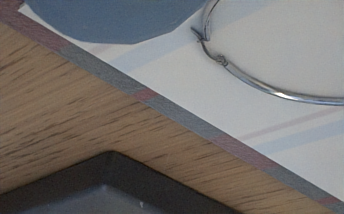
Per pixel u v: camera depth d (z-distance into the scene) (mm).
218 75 215
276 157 254
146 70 220
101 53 216
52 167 326
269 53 200
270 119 232
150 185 302
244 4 184
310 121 228
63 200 310
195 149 283
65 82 256
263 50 199
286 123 232
